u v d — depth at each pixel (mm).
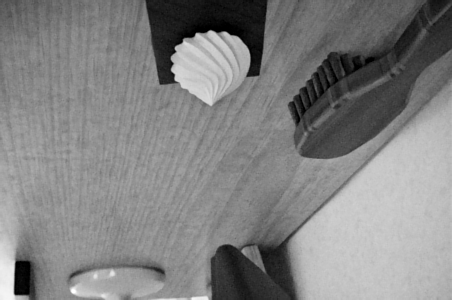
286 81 366
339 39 330
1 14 277
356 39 332
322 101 338
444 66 370
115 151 428
